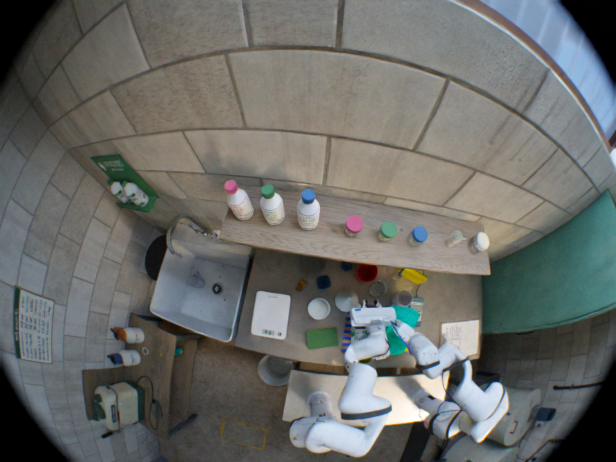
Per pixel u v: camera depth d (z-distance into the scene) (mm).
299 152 500
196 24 207
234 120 426
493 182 421
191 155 560
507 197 449
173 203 924
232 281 1318
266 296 952
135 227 1220
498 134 292
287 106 378
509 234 630
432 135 365
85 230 756
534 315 500
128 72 270
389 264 553
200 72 305
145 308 1331
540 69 115
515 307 653
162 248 1342
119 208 1036
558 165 253
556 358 458
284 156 522
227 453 1036
